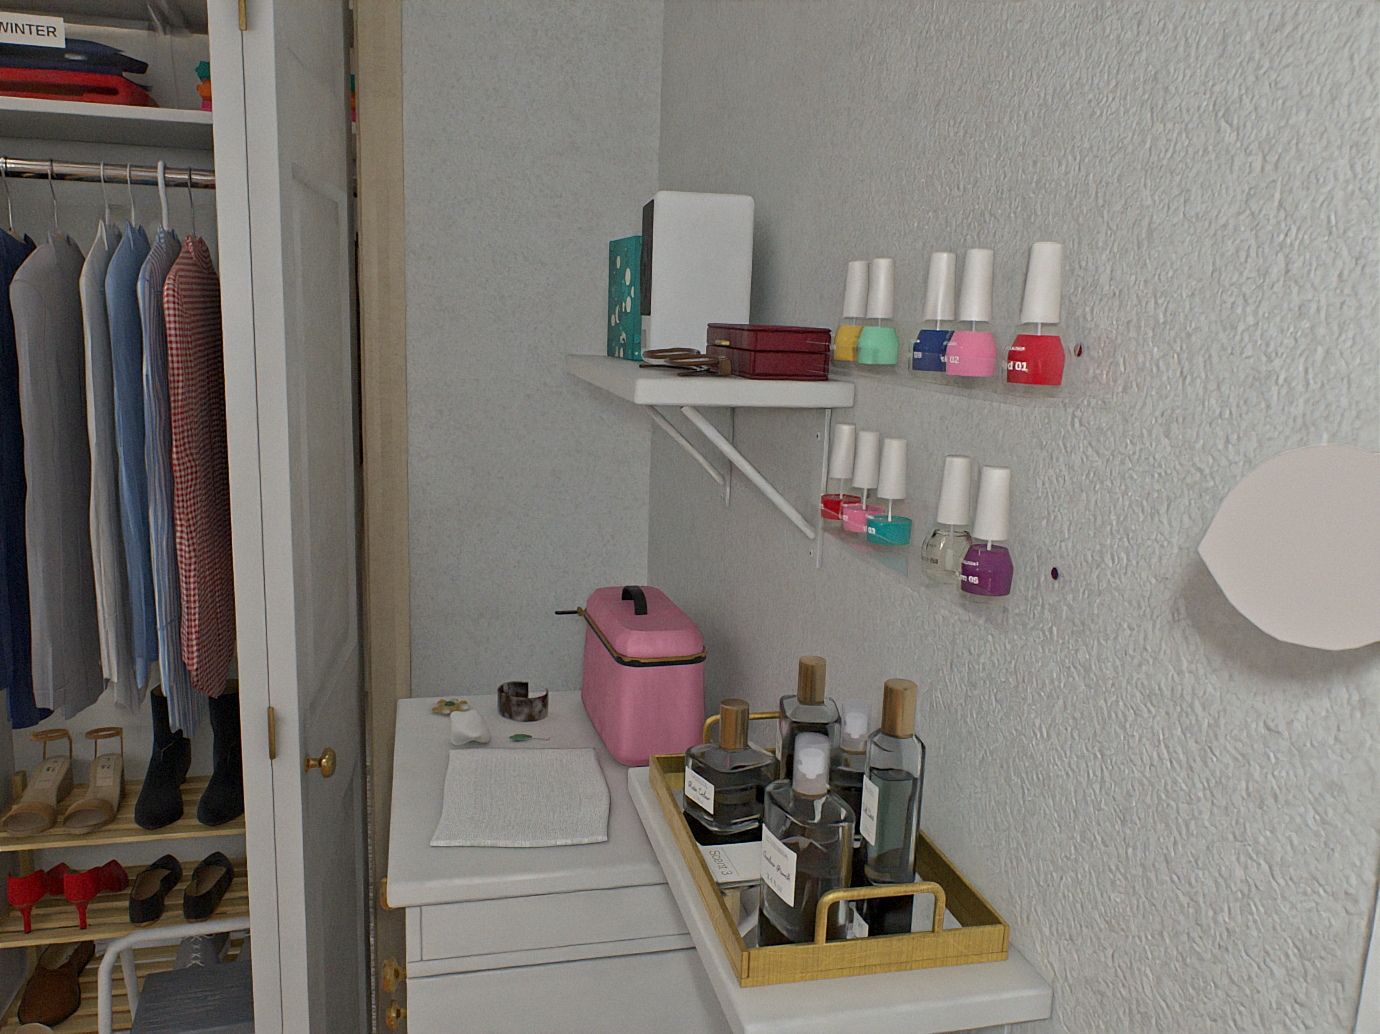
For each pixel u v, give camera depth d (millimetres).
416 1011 882
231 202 1081
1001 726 656
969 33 684
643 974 924
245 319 1106
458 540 1606
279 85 1083
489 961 888
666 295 1010
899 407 791
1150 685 521
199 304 1803
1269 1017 450
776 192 1056
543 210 1542
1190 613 494
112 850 2343
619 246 1149
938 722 736
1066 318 585
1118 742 546
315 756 1292
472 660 1647
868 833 688
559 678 1685
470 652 1644
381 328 1513
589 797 1003
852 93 869
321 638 1333
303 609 1217
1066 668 589
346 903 1529
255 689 1181
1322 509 253
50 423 1656
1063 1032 596
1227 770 472
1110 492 550
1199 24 483
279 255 1100
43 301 1622
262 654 1176
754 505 1137
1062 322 589
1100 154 555
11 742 2242
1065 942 593
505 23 1482
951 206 710
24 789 2220
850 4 871
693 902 675
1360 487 252
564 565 1651
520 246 1544
